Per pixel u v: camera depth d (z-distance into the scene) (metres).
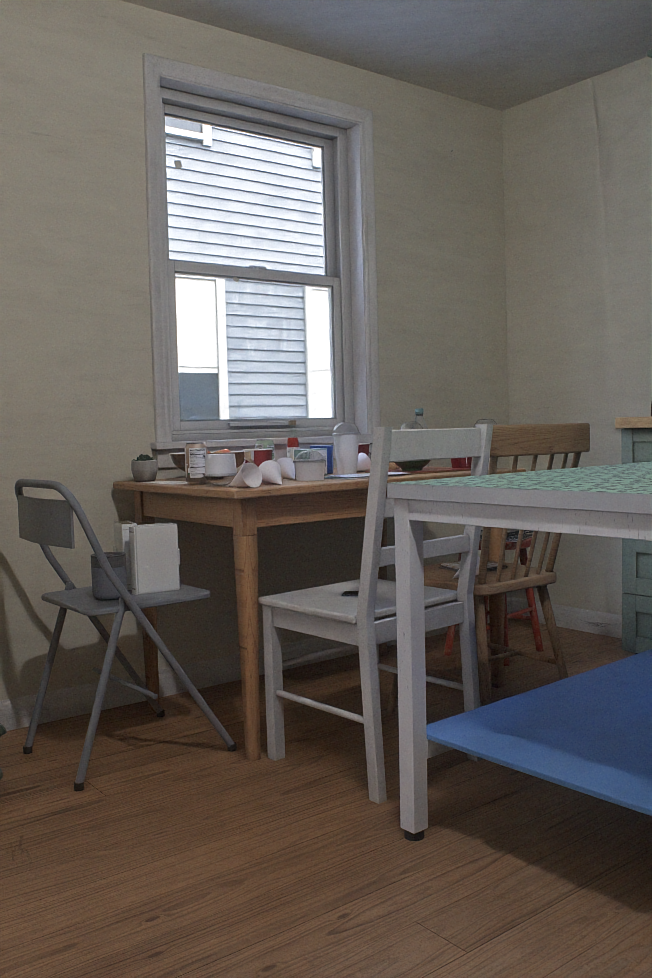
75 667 2.823
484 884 1.698
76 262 2.773
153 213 2.912
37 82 2.669
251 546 2.350
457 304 3.823
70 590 2.533
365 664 2.095
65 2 2.709
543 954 1.457
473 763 2.327
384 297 3.565
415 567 1.853
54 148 2.712
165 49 2.928
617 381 3.581
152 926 1.580
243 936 1.542
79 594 2.465
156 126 2.910
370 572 2.064
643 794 1.542
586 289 3.669
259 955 1.483
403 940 1.516
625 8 2.955
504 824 1.958
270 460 2.470
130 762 2.400
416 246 3.663
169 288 3.072
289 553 3.325
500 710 2.038
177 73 2.948
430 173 3.697
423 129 3.664
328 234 3.533
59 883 1.741
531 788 2.150
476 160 3.865
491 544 2.967
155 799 2.149
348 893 1.682
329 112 3.348
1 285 2.632
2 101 2.607
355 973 1.424
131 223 2.882
